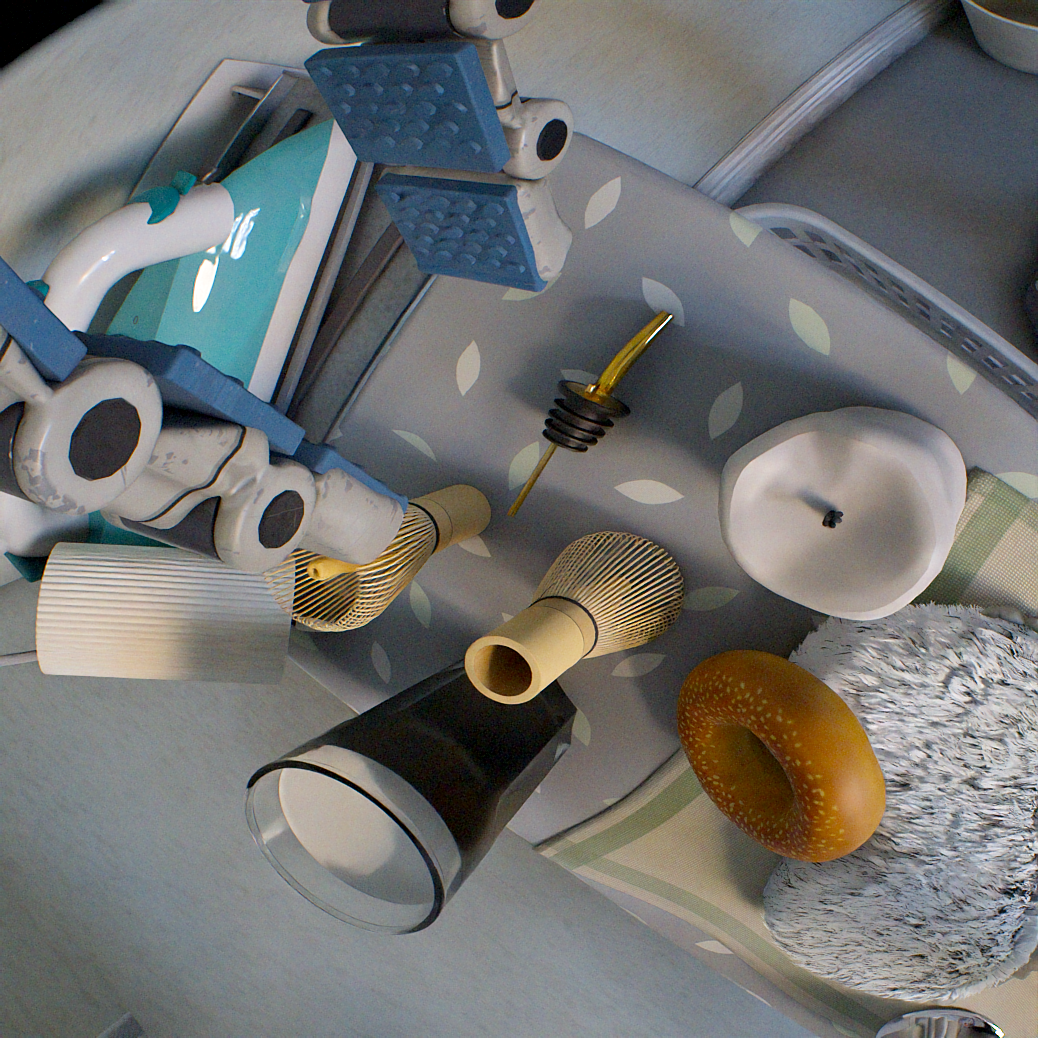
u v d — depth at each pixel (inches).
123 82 7.98
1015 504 11.41
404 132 2.94
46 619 12.07
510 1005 21.86
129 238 8.47
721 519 10.16
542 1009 22.35
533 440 13.24
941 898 13.91
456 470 13.96
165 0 5.68
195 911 18.22
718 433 12.28
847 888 14.34
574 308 11.78
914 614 12.07
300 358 13.55
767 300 10.90
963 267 36.76
